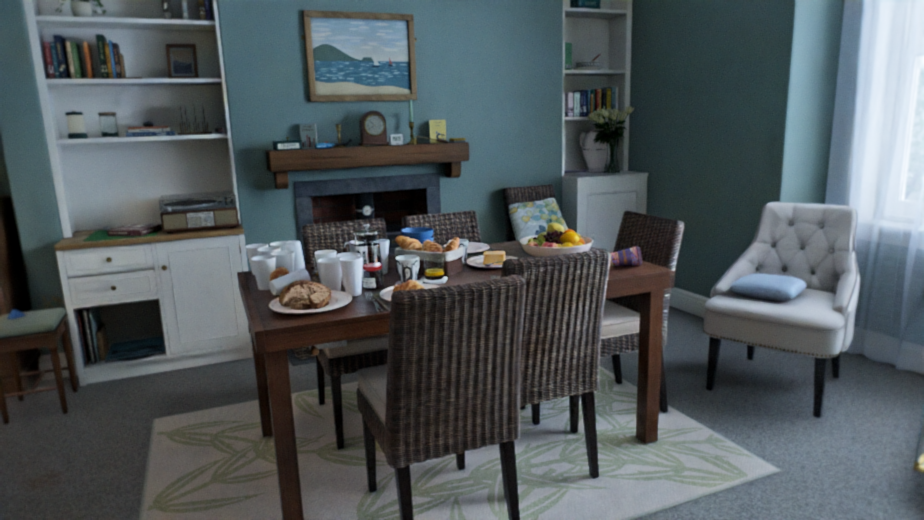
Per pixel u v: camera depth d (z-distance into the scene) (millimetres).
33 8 3264
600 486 2359
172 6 3724
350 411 3049
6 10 3190
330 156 3780
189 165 3925
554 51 4433
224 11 3578
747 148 3820
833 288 3119
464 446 1955
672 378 3325
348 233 3032
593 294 2217
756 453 2560
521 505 2257
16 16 3211
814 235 3215
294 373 3556
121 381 3517
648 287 2455
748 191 3851
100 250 3378
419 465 2545
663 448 2615
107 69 3487
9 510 2326
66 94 3602
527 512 2216
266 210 3878
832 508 2187
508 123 4401
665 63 4392
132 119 3755
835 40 3503
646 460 2528
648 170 4689
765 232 3346
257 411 3080
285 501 2069
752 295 3025
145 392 3357
